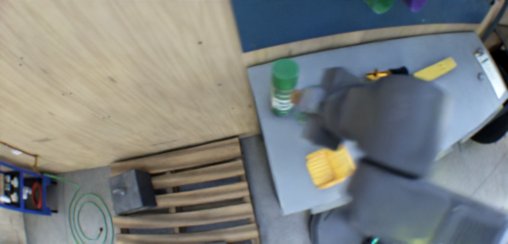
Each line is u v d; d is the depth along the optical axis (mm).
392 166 110
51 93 535
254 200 1316
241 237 1089
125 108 776
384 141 119
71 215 1360
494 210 53
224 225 1261
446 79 569
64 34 366
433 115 98
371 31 641
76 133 866
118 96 687
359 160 144
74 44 409
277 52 674
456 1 455
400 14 544
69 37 382
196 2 430
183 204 1216
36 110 579
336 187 494
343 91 202
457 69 578
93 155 1236
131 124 923
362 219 119
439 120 98
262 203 1300
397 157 109
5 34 238
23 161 1069
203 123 1103
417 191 100
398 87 118
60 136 848
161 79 667
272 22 524
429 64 609
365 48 674
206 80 738
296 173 527
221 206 1303
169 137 1194
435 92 99
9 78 365
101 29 407
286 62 428
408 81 112
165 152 1473
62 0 285
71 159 1233
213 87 793
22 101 491
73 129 819
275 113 603
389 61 637
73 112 689
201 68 667
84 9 336
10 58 311
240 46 610
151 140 1180
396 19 568
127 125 923
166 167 1340
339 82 232
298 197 498
